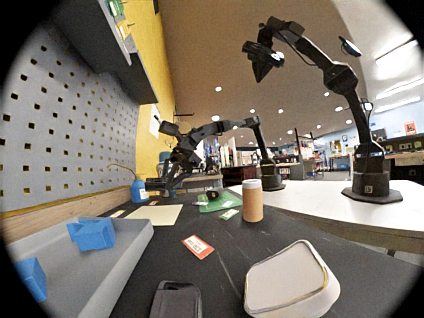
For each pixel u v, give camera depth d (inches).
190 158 8.56
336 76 5.92
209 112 89.01
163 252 3.73
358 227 3.33
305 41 4.93
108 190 8.73
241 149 283.76
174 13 12.49
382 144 21.44
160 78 27.48
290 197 13.48
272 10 11.59
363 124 5.63
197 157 9.09
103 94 6.59
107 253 2.42
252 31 20.94
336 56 19.16
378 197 3.78
